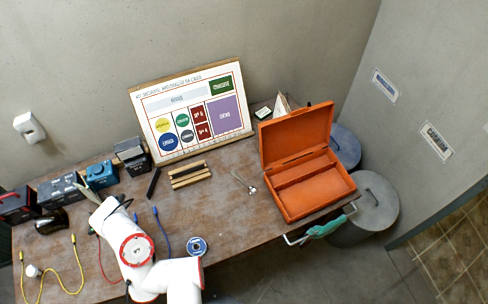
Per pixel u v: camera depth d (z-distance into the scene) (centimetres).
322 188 99.3
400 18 99.5
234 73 101.0
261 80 117.9
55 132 91.4
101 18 68.4
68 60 73.3
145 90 91.9
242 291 152.1
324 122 98.1
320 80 134.7
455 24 75.9
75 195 92.6
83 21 66.5
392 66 115.2
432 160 109.2
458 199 98.8
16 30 57.6
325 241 169.3
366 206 128.5
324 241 169.3
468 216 172.4
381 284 150.2
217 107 104.3
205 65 96.0
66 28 65.4
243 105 107.8
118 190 99.5
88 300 75.2
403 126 121.4
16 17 55.0
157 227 91.3
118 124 103.3
